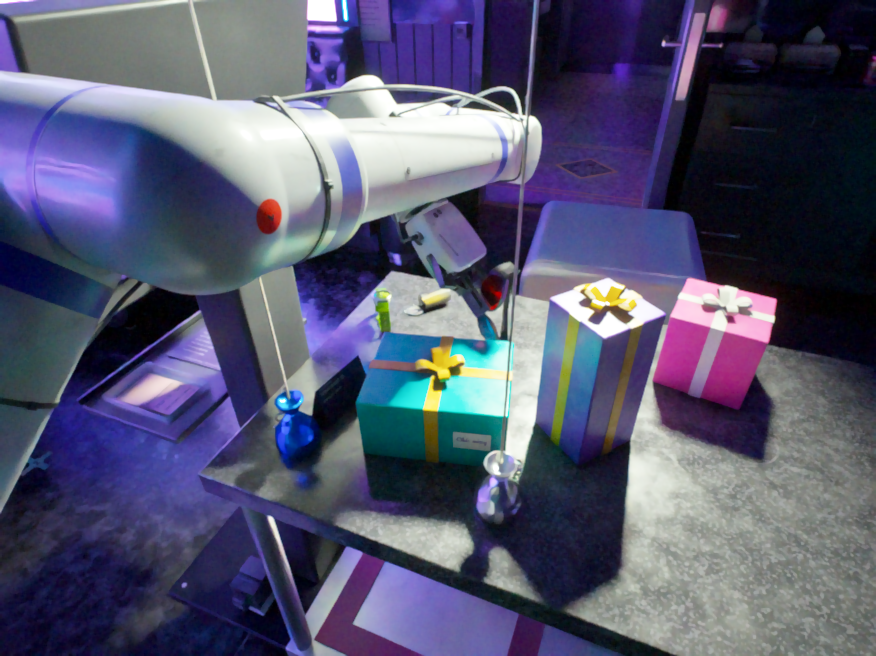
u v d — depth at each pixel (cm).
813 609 57.4
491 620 109.5
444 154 59.0
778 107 210.5
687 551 63.0
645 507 67.9
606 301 65.9
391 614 110.8
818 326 223.6
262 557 86.3
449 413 68.3
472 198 329.7
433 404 69.1
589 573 61.0
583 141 433.6
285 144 37.0
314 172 38.8
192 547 146.0
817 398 83.4
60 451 174.7
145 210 31.3
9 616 131.9
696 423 79.5
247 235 34.1
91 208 32.5
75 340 41.2
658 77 626.3
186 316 237.3
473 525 66.2
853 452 74.6
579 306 65.7
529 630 107.3
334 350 95.2
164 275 34.2
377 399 70.1
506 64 482.7
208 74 48.8
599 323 62.7
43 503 158.5
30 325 37.5
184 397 100.3
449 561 62.4
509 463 63.9
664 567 61.4
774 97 209.2
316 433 75.7
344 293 250.8
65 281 38.8
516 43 470.1
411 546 64.0
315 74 307.3
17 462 40.0
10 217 36.2
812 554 62.5
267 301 91.8
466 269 83.1
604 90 577.8
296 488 71.1
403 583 116.1
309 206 38.7
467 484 71.2
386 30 294.0
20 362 37.5
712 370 80.3
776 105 210.3
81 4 55.2
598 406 67.4
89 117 33.3
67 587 137.5
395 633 107.7
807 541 63.8
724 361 78.5
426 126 58.3
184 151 31.4
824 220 225.9
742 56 229.1
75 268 39.1
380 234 301.1
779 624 56.2
